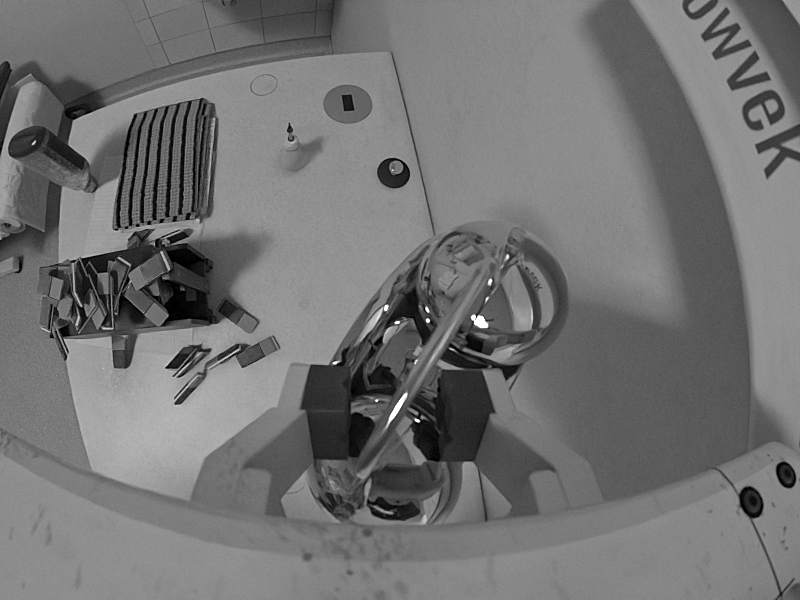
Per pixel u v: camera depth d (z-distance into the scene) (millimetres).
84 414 407
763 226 72
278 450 69
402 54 526
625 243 205
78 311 274
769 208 68
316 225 513
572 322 274
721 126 78
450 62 379
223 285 479
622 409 225
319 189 519
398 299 119
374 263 524
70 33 670
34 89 632
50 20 545
